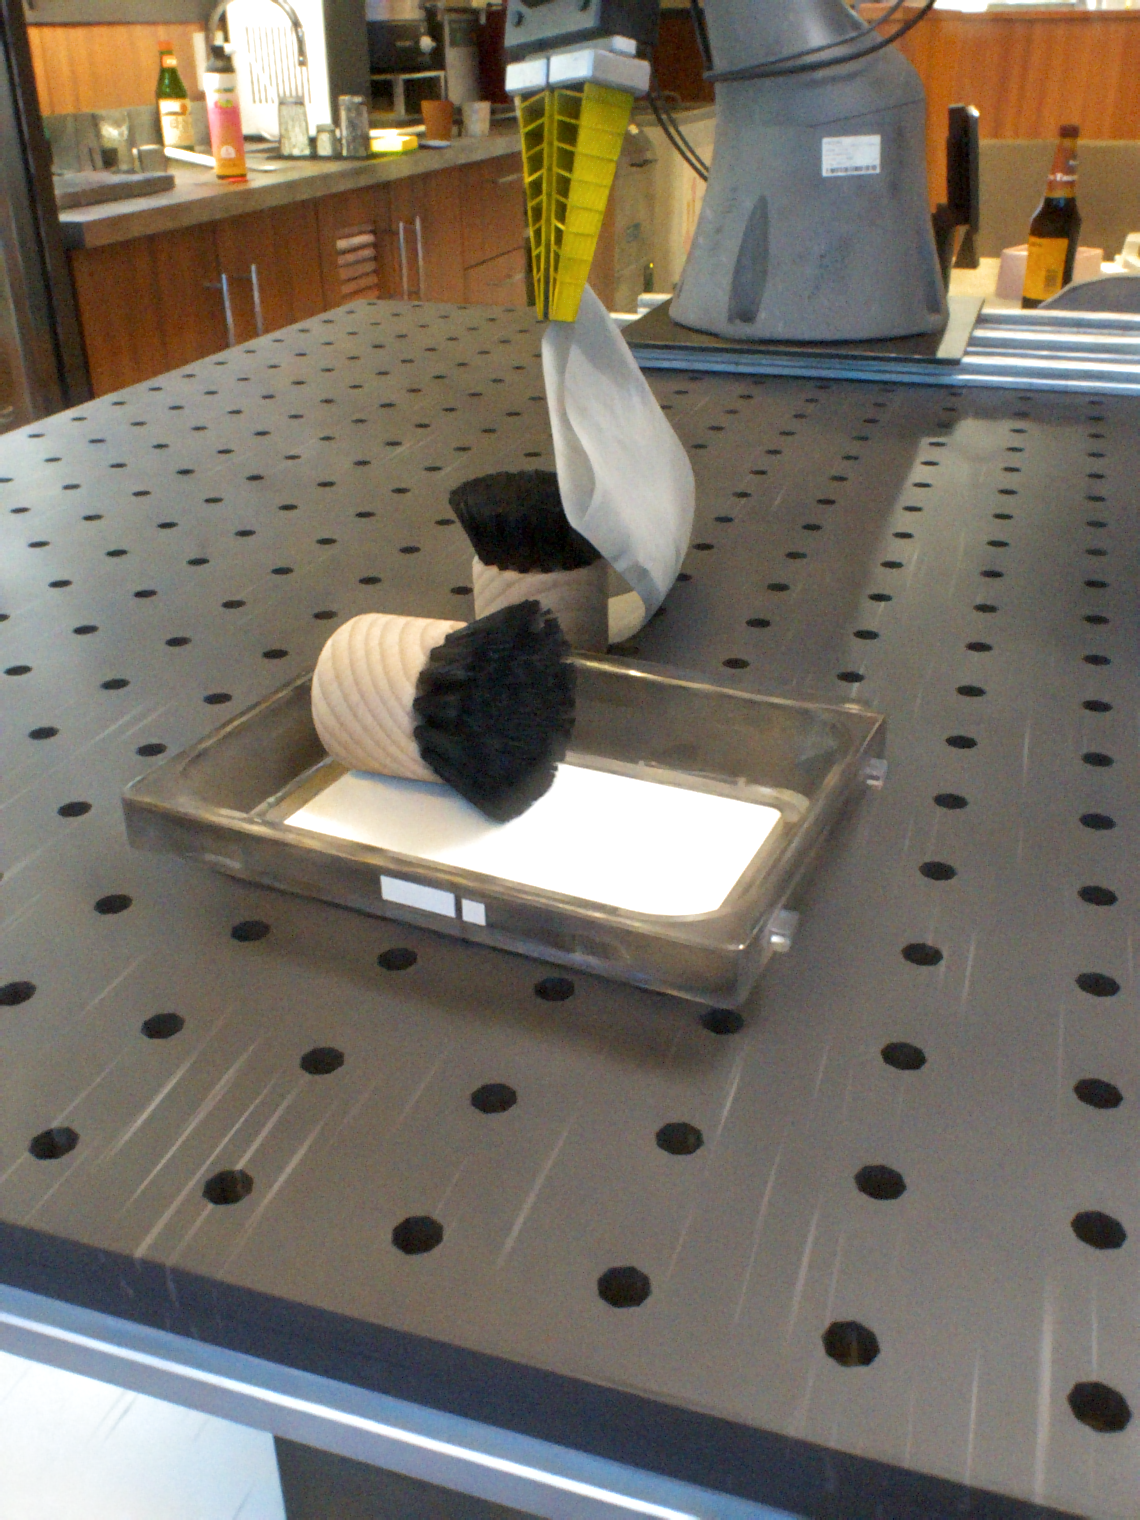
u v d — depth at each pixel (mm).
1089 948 438
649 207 4753
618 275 4521
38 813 521
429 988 424
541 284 591
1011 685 612
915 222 1158
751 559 760
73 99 2809
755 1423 291
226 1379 364
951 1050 395
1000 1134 365
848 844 495
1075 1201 344
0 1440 1015
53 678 630
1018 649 647
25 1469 994
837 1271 326
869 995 418
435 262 3133
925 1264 327
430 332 1338
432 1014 412
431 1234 345
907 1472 282
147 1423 1026
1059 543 777
